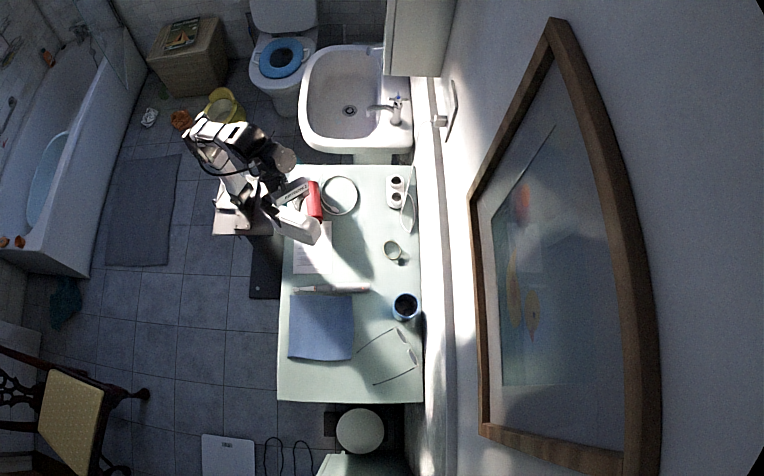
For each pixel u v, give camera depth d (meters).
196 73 2.303
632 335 0.222
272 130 2.440
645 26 0.211
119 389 1.532
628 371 0.221
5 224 1.680
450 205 0.949
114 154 2.288
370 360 1.171
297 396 1.124
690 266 0.189
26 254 1.612
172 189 2.260
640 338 0.216
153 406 1.797
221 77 2.498
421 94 1.255
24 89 1.811
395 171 1.408
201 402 1.830
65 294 1.918
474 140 0.725
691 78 0.174
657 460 0.182
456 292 0.874
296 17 2.080
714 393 0.149
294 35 2.224
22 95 1.803
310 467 1.734
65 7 1.821
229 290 2.061
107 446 1.672
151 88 2.597
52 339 1.877
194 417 1.796
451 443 0.777
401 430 1.819
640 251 0.239
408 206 1.360
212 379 1.880
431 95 1.113
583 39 0.307
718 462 0.127
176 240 2.156
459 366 0.814
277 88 2.035
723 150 0.155
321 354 1.170
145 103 2.542
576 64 0.303
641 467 0.182
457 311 0.858
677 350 0.193
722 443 0.129
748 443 0.108
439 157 1.035
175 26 2.146
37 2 1.671
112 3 1.918
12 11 1.449
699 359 0.170
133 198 2.244
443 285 0.910
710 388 0.154
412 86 1.490
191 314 2.003
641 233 0.244
